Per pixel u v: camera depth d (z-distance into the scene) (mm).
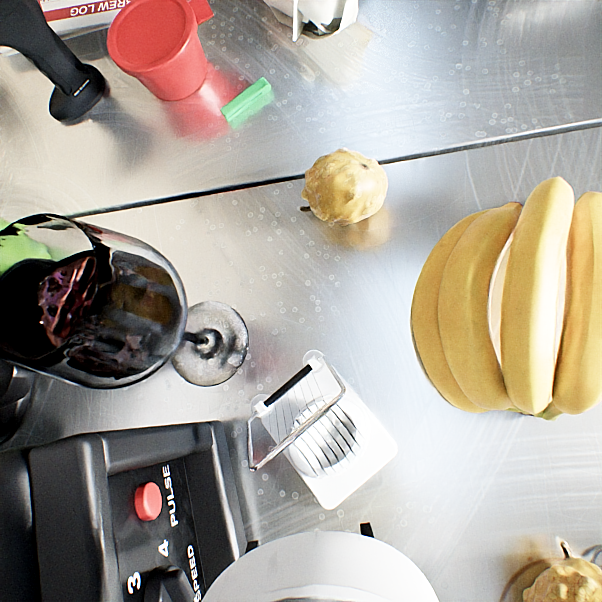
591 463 340
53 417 437
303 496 375
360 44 461
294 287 418
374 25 463
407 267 401
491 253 324
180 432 307
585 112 400
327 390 378
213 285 434
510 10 436
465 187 406
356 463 359
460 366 321
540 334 286
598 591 280
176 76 453
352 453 346
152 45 438
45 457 214
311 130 451
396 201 416
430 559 347
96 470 214
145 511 281
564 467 343
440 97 431
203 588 330
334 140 443
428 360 352
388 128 434
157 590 264
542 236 301
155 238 459
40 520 207
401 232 409
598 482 336
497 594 333
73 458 211
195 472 356
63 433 431
